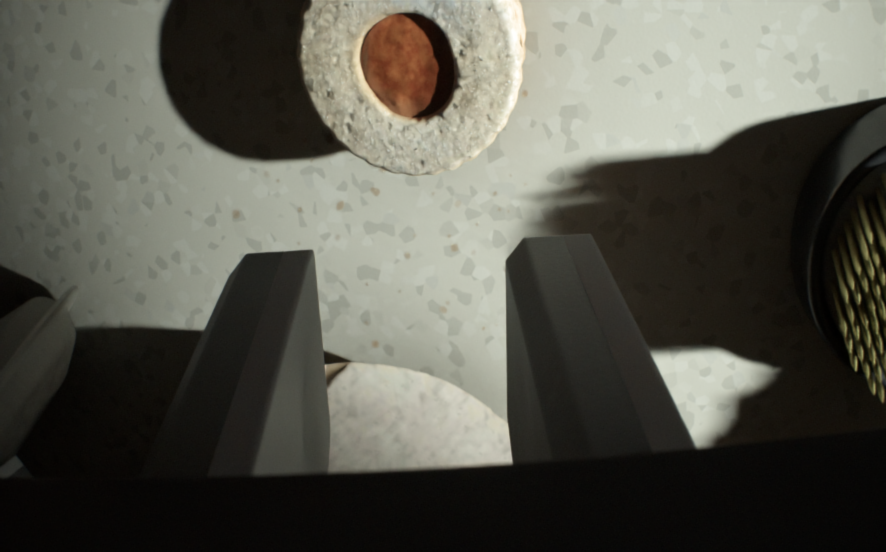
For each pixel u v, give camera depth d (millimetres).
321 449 104
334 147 249
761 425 258
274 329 86
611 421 69
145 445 307
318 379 105
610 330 83
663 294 248
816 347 245
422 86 220
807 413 254
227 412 72
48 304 255
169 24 243
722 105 224
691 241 240
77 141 264
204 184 261
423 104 222
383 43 218
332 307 270
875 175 211
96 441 312
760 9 212
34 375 236
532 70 230
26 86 259
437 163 226
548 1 222
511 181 243
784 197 230
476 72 214
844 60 212
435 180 247
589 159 236
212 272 273
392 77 221
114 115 258
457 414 252
